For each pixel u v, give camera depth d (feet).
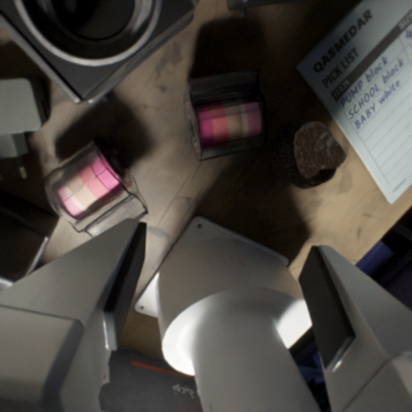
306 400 0.578
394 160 0.989
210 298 0.747
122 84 0.683
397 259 4.675
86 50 0.376
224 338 0.708
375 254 4.431
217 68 0.721
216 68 0.721
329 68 0.770
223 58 0.713
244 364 0.637
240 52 0.715
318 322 0.216
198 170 0.843
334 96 0.815
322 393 7.707
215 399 0.610
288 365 0.653
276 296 0.811
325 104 0.827
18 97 0.556
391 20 0.744
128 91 0.695
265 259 0.960
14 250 0.616
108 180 0.641
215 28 0.673
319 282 0.227
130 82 0.686
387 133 0.925
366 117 0.875
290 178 0.782
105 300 0.168
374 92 0.840
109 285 0.174
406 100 0.883
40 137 0.688
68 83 0.445
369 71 0.803
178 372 1.198
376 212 1.118
